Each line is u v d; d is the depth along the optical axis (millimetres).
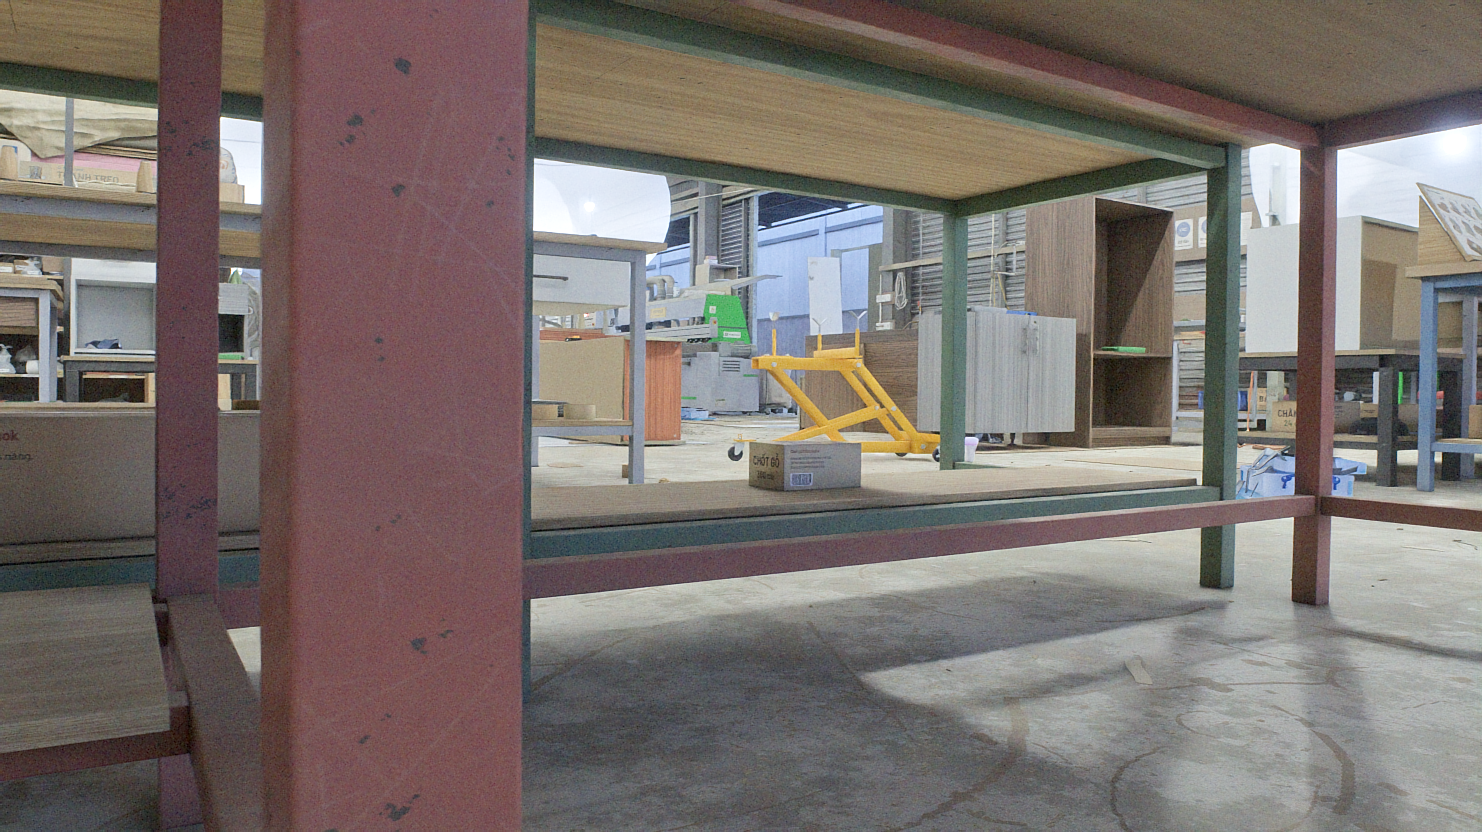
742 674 1136
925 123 1573
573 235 3105
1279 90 1365
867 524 1260
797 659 1202
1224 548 1666
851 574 1768
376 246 167
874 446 4747
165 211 702
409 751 171
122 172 7296
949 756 884
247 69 1328
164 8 698
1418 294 3937
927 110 1500
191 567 716
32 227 2881
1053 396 5746
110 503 879
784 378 4590
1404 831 727
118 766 826
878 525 1270
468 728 177
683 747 900
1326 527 1538
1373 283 3740
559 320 20285
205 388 718
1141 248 6508
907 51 1240
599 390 5845
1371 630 1366
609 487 1423
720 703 1029
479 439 177
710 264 15692
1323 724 971
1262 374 8886
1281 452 3214
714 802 780
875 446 4748
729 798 788
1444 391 3899
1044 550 2059
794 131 1633
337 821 165
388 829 170
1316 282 1527
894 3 1086
